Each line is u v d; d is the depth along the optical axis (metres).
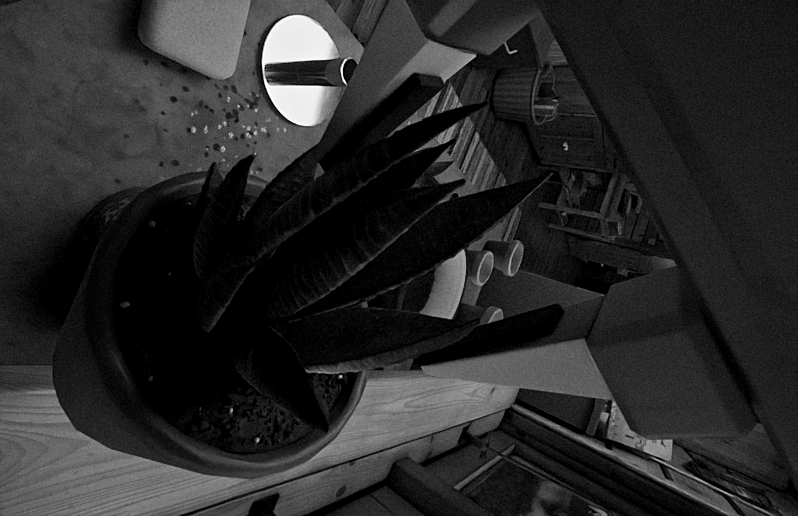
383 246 0.054
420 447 0.574
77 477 0.194
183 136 0.296
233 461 0.070
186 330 0.075
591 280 7.693
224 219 0.064
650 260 4.958
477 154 2.472
